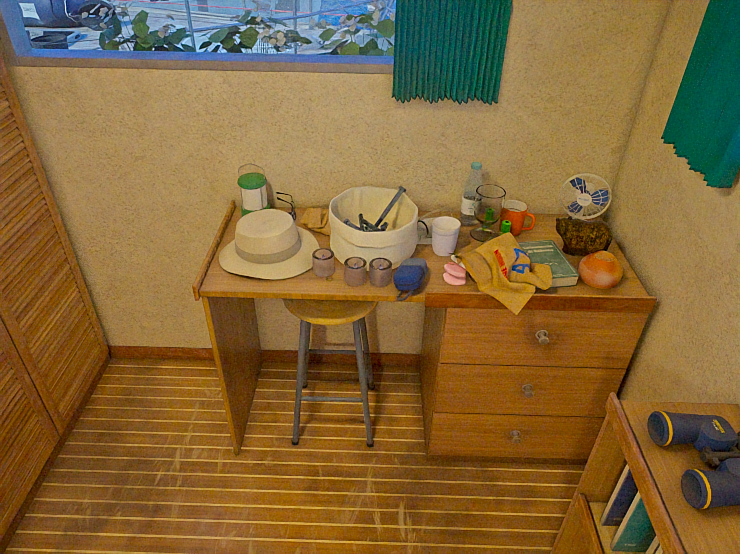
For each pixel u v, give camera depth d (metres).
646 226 1.624
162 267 2.101
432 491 1.895
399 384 2.285
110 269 2.113
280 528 1.783
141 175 1.875
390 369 2.353
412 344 2.303
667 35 1.533
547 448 1.909
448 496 1.881
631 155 1.732
